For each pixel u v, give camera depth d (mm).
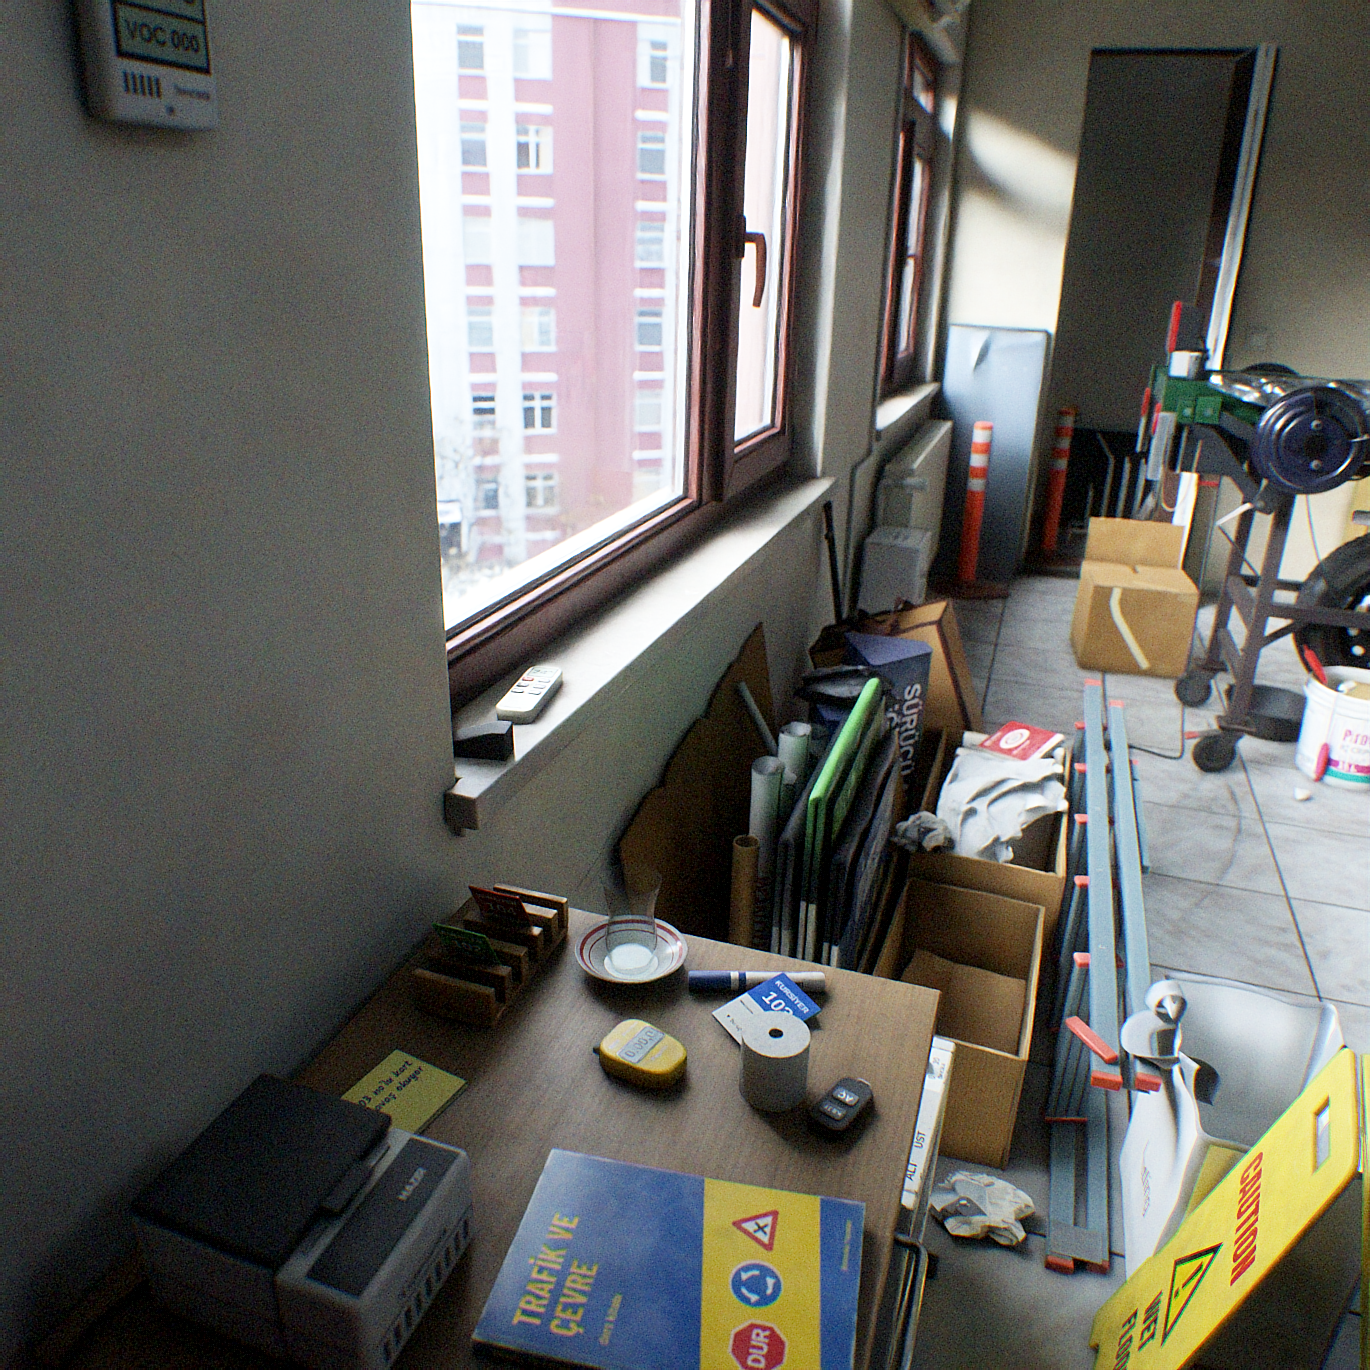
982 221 4582
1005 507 4852
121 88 575
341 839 938
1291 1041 1559
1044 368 4715
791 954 1688
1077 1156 1736
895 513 3624
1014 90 4359
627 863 1618
